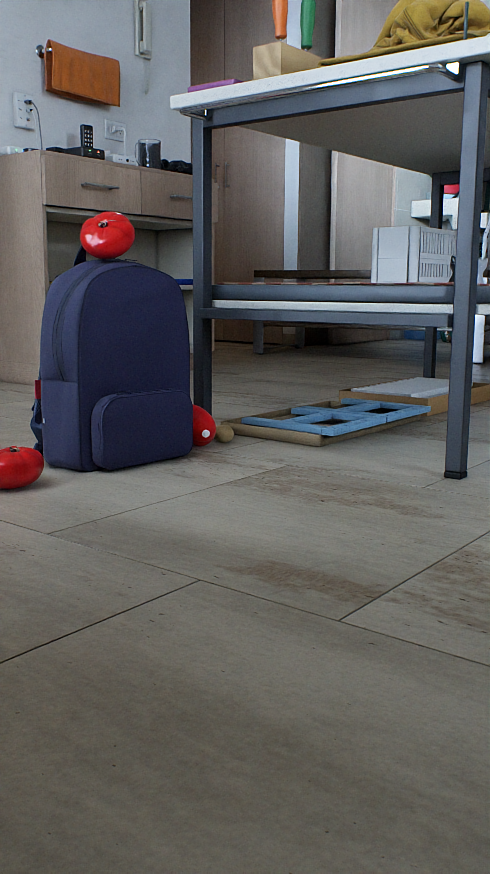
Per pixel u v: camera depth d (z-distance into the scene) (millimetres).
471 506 1319
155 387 1633
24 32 2985
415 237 2336
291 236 4886
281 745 624
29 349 2878
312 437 1810
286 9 1646
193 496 1370
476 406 2455
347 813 544
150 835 521
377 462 1649
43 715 666
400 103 1702
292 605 901
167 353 1640
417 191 5733
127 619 860
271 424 1886
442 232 2457
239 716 666
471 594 937
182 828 528
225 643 803
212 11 5031
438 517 1253
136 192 3038
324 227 5039
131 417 1551
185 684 719
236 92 1658
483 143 1416
